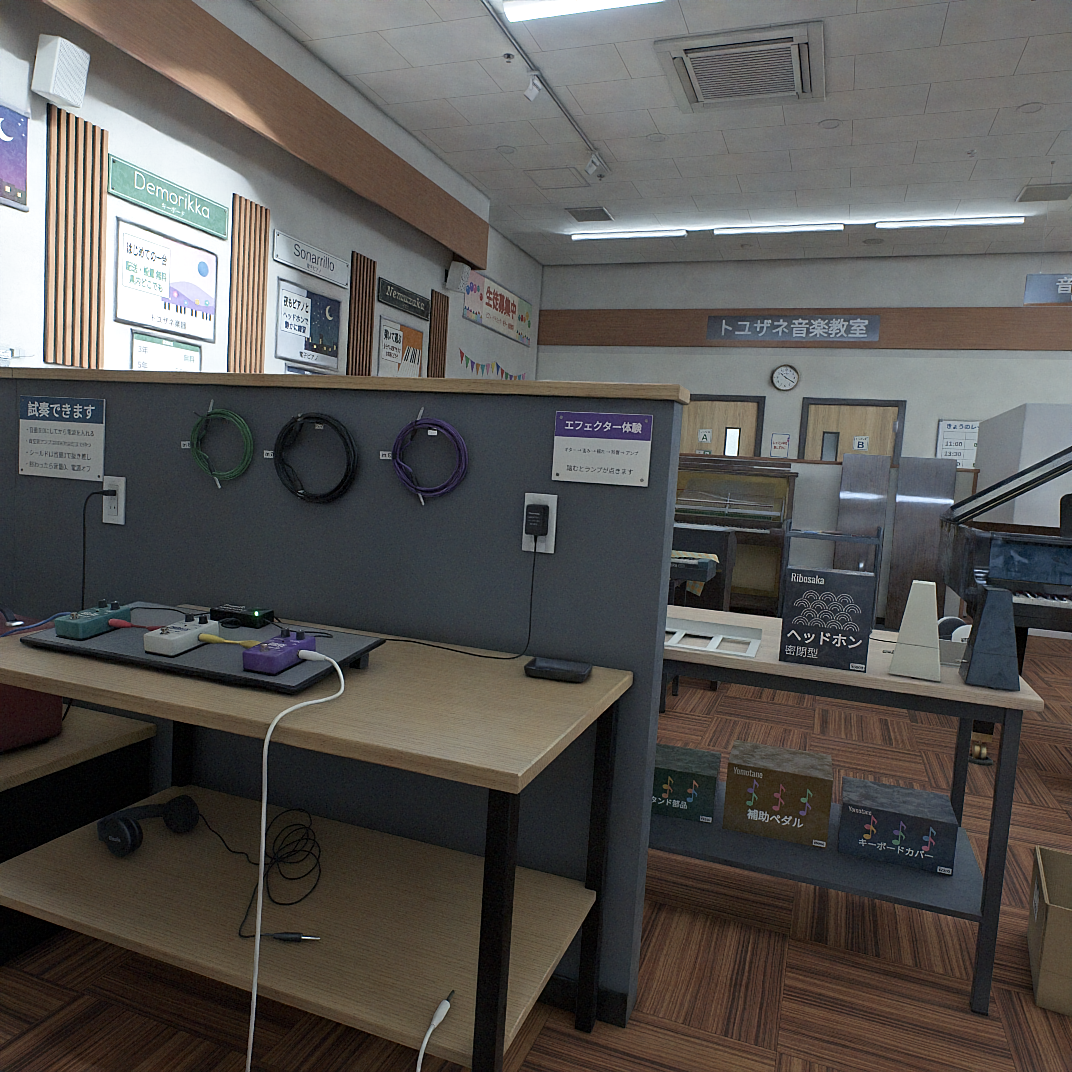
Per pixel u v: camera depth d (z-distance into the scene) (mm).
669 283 9792
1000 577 3420
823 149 6213
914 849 1974
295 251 5769
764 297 9420
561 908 1545
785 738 3621
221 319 5182
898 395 8982
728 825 2125
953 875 1954
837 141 6053
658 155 6540
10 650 1475
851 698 1846
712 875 2328
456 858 1713
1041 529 4675
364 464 1813
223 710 1217
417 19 4752
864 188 6966
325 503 1855
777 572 6945
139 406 2031
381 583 1815
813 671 1837
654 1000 1757
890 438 9038
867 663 1931
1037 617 3239
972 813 2906
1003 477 6177
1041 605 3234
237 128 5164
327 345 6243
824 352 9225
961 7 4288
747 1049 1625
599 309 10090
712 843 2041
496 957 1102
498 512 1706
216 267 5087
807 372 9300
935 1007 1796
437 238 6985
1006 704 1706
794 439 9389
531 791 1714
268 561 1919
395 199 6307
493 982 1105
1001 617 1762
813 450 9327
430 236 6886
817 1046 1647
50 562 2167
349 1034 1594
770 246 8860
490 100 5748
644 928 2033
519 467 1684
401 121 6206
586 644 1654
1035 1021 1771
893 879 1914
